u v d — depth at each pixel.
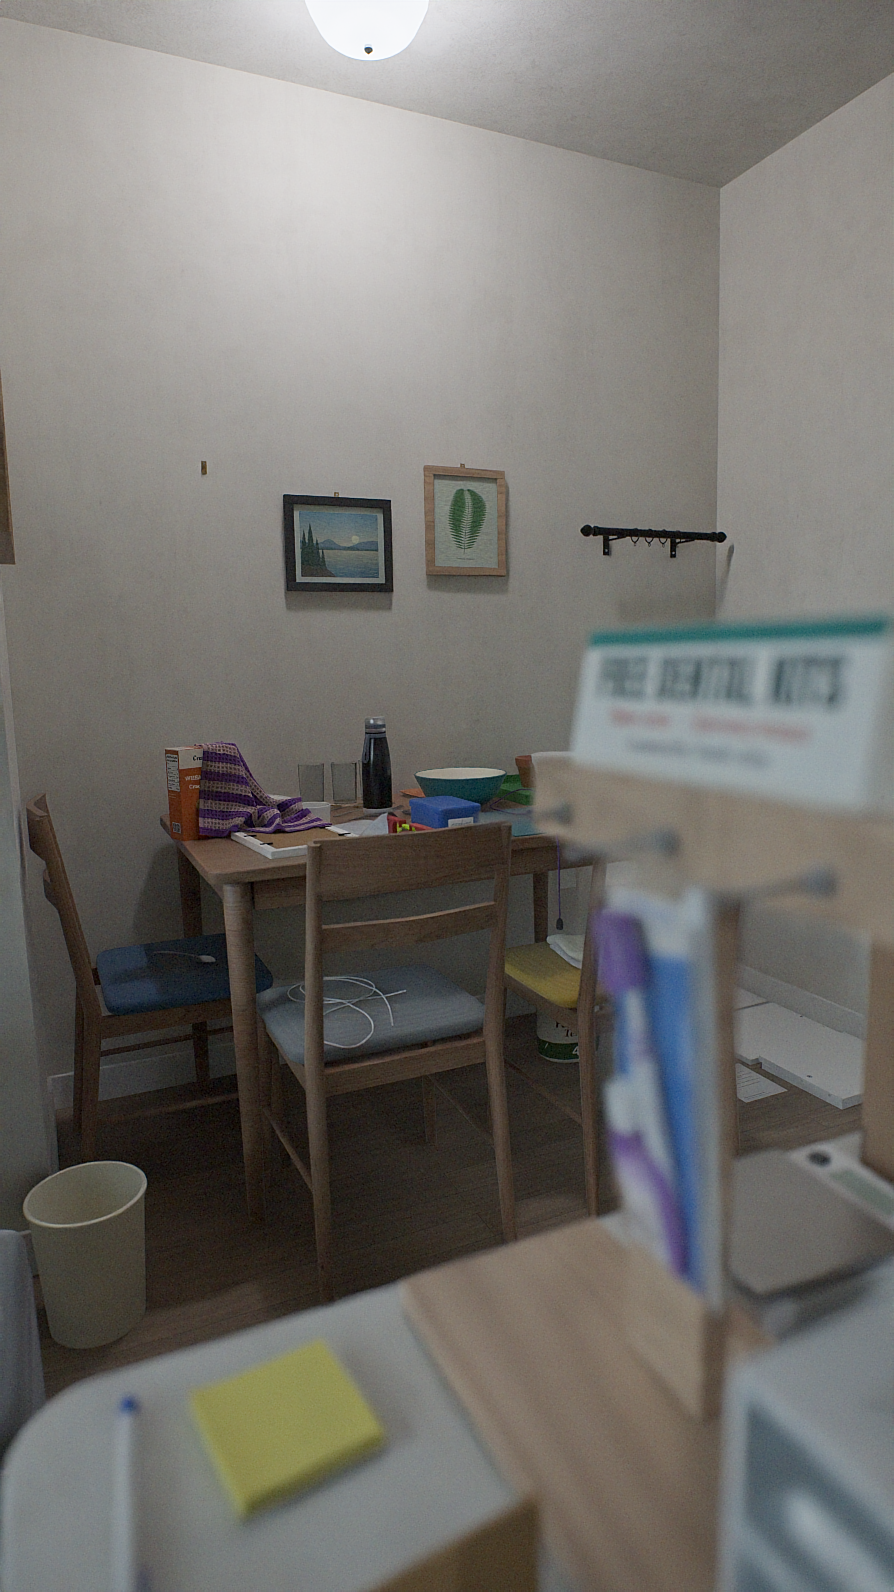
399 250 2.451
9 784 1.586
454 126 2.471
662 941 0.414
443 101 2.376
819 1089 2.309
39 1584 0.383
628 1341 0.492
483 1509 0.417
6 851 1.597
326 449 2.435
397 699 2.609
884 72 2.268
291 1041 1.656
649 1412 0.446
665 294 2.819
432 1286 0.542
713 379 2.934
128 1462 0.435
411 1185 1.974
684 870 0.418
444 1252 1.746
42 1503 0.422
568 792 0.504
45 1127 1.771
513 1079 2.464
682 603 2.989
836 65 2.241
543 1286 0.540
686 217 2.817
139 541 2.267
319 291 2.375
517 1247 0.577
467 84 2.305
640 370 2.814
